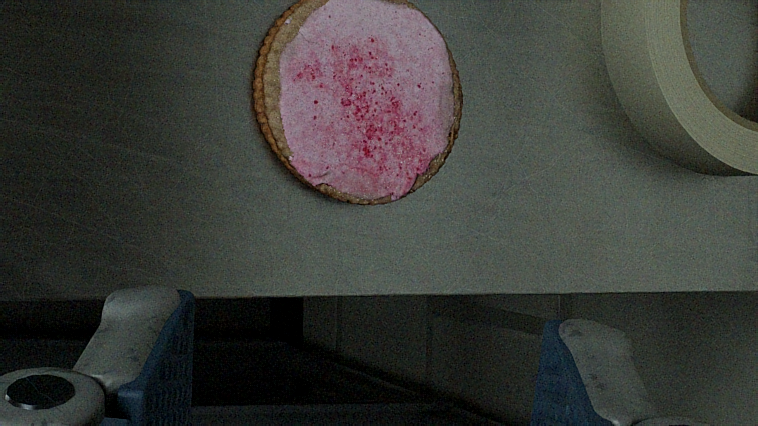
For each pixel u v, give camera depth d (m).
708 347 0.622
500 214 0.386
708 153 0.392
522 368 0.800
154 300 0.169
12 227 0.321
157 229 0.338
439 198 0.377
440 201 0.377
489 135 0.384
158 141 0.338
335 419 0.783
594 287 0.402
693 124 0.388
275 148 0.350
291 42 0.345
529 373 0.791
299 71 0.346
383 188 0.358
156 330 0.162
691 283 0.420
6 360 1.037
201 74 0.343
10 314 1.183
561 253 0.397
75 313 1.210
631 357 0.170
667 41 0.384
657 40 0.382
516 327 0.811
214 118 0.345
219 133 0.346
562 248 0.397
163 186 0.339
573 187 0.398
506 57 0.387
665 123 0.393
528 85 0.390
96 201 0.331
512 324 0.816
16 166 0.322
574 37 0.398
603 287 0.404
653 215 0.413
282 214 0.354
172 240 0.340
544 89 0.393
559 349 0.169
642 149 0.410
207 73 0.344
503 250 0.387
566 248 0.397
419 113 0.363
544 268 0.394
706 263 0.423
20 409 0.138
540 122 0.393
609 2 0.398
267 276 0.353
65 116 0.327
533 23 0.391
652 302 0.668
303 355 1.060
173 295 0.173
